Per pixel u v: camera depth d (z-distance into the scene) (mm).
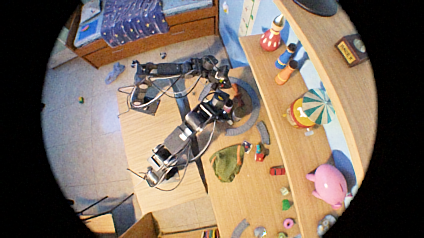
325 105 358
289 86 536
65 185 1415
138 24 1399
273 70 558
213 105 564
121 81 1779
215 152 909
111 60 1797
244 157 894
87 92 1767
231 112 980
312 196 420
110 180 1433
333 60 229
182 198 822
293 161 459
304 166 451
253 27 859
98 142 1562
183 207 1340
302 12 265
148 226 1185
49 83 1878
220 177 846
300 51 518
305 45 252
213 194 839
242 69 1069
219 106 565
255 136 927
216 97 555
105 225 937
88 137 1584
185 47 1874
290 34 544
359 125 193
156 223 1296
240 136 932
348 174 386
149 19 1393
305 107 383
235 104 994
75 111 1696
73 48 1392
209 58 646
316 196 399
